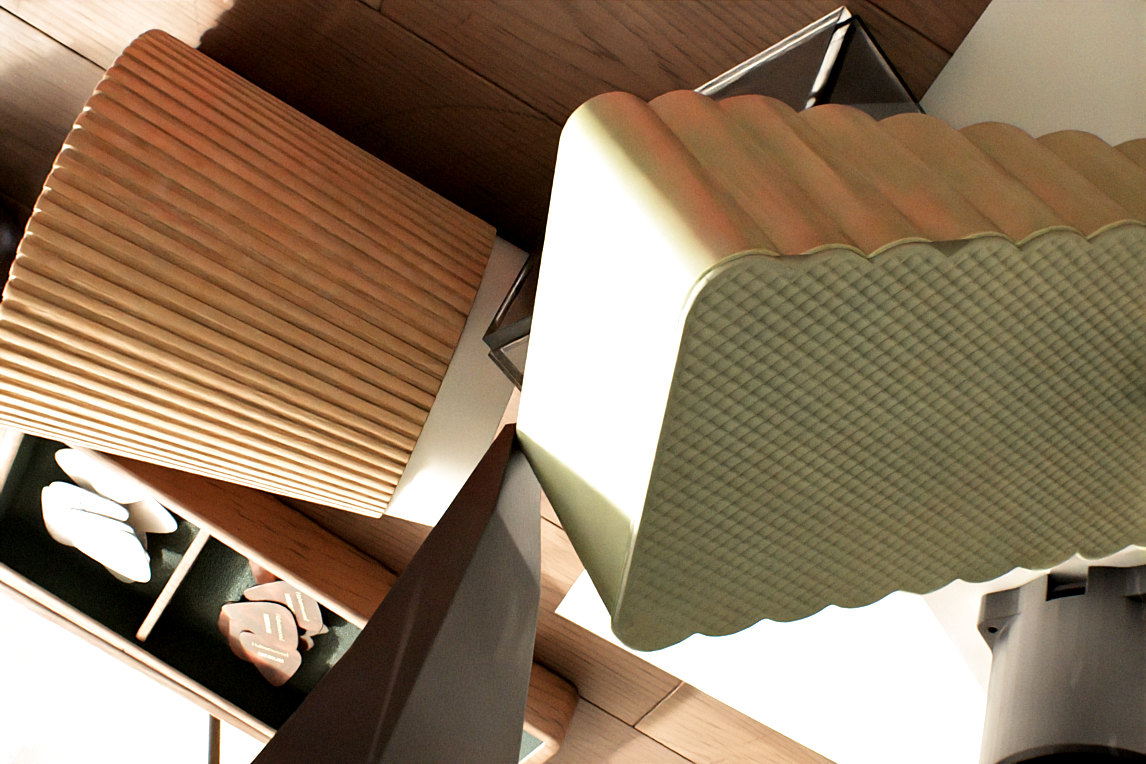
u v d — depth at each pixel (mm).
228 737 2585
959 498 168
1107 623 368
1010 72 313
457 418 336
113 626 536
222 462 343
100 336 318
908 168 154
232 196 323
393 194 345
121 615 540
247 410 329
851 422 153
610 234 150
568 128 159
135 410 329
